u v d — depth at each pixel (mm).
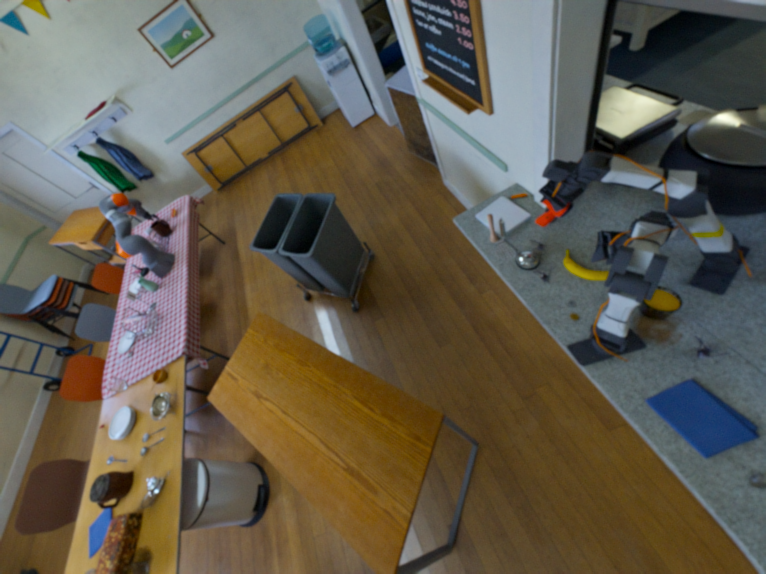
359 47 3114
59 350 4039
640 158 1450
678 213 985
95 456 2149
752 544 831
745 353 1008
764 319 1031
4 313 3787
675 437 976
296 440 1365
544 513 1598
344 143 4021
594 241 1345
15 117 3653
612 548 1465
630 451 1587
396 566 1028
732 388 982
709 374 1014
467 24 1275
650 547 1427
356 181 3533
